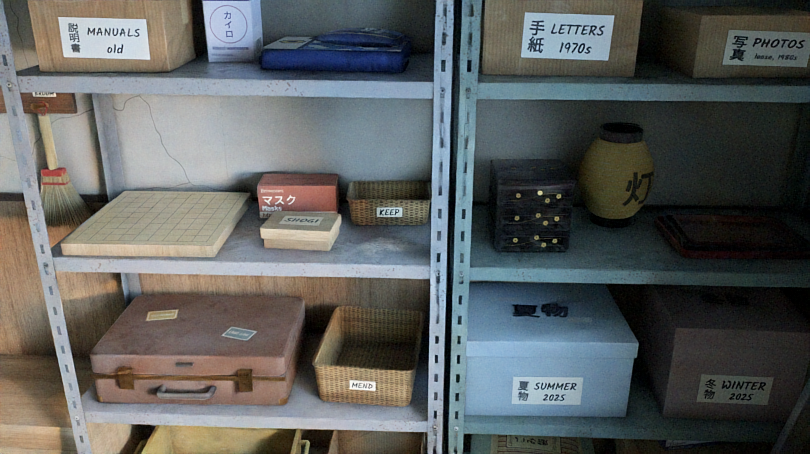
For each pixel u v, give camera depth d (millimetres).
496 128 1826
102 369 1702
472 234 1698
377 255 1579
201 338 1761
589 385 1668
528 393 1677
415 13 1729
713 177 1854
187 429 2124
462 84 1379
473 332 1659
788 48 1411
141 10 1405
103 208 1765
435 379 1842
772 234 1659
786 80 1411
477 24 1337
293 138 1857
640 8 1387
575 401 1685
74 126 1868
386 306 2030
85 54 1434
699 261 1560
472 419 1688
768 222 1727
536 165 1625
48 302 1597
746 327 1609
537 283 1902
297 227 1600
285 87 1398
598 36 1411
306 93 1401
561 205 1549
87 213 1925
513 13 1407
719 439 1668
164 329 1802
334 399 1740
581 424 1675
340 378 1709
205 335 1775
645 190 1685
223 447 2145
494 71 1451
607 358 1641
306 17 1742
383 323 1973
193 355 1689
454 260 1520
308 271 1547
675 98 1377
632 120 1806
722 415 1688
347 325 1987
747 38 1402
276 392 1716
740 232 1670
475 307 1773
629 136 1655
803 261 1563
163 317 1859
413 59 1650
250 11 1551
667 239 1661
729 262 1556
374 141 1852
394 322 1968
